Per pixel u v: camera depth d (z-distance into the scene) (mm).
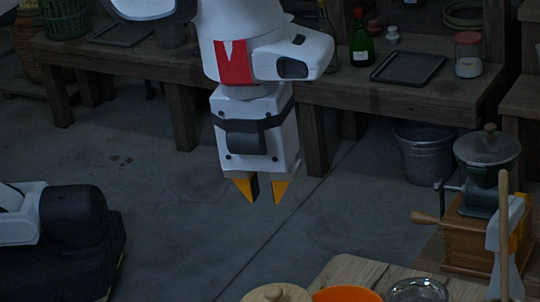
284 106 1013
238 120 995
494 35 3194
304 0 3912
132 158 3802
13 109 4314
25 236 2929
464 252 1678
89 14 4067
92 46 3773
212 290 3023
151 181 3634
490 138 1632
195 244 3248
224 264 3132
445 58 3260
